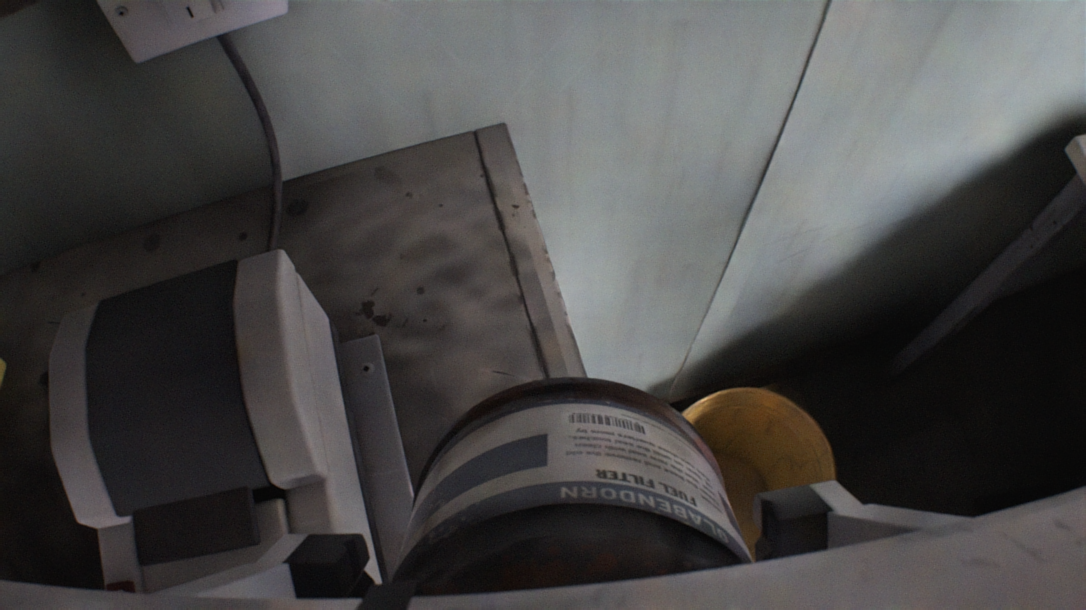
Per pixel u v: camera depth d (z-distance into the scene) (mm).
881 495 1233
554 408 161
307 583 112
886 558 68
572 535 112
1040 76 592
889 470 1251
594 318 832
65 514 380
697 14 432
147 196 439
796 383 1329
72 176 397
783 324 1056
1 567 365
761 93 524
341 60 392
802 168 645
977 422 1276
